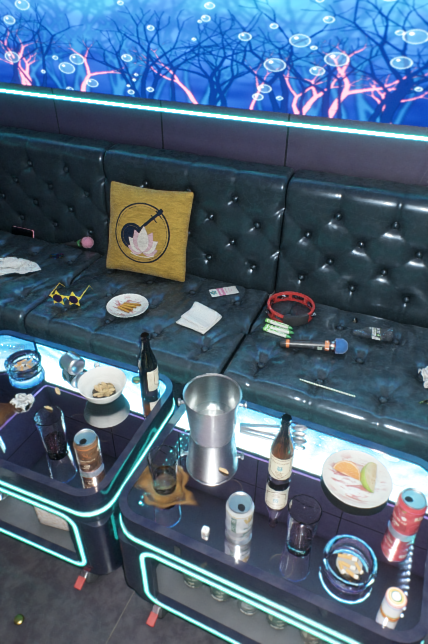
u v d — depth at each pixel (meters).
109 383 1.575
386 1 1.686
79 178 2.431
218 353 1.882
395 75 1.790
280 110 2.017
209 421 1.317
